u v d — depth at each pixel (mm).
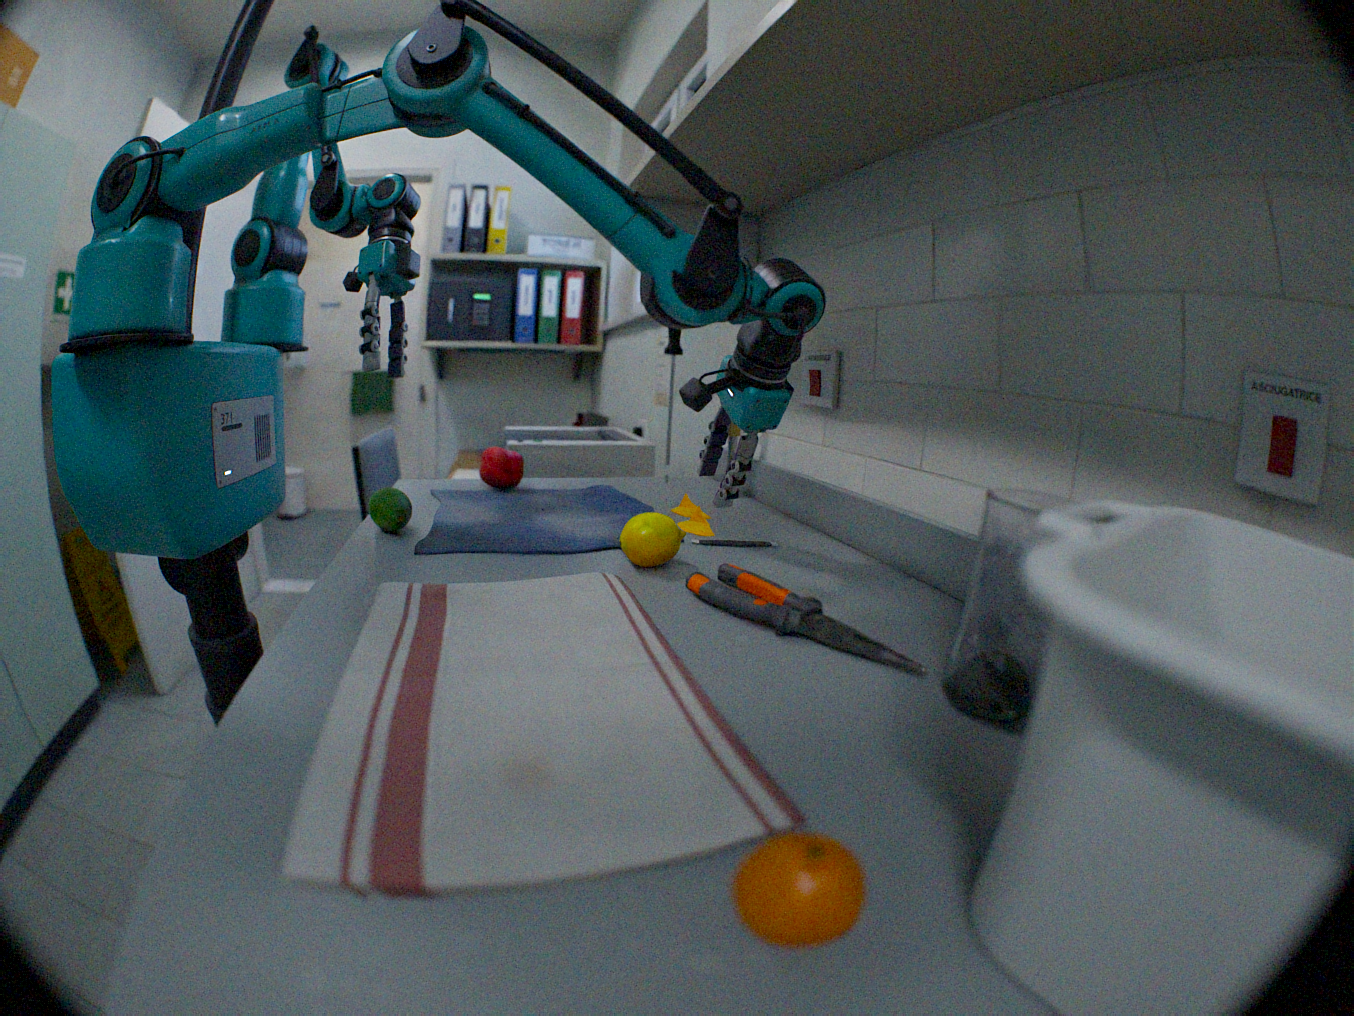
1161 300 248
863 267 621
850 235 640
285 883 118
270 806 157
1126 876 59
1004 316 416
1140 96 200
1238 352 184
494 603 415
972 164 417
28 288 528
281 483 633
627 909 149
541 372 2348
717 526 715
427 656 319
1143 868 55
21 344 547
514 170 2106
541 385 2360
